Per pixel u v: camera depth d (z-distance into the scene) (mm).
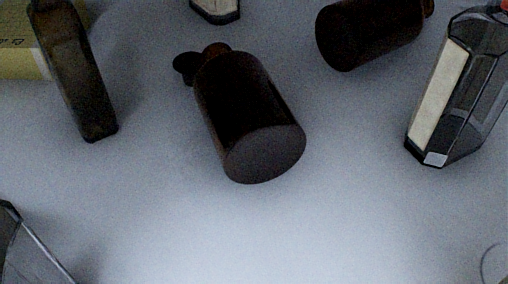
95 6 630
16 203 389
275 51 555
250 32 584
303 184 408
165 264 351
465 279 343
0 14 529
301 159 430
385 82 514
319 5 634
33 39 483
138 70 525
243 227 375
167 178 412
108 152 434
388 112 478
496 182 411
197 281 341
